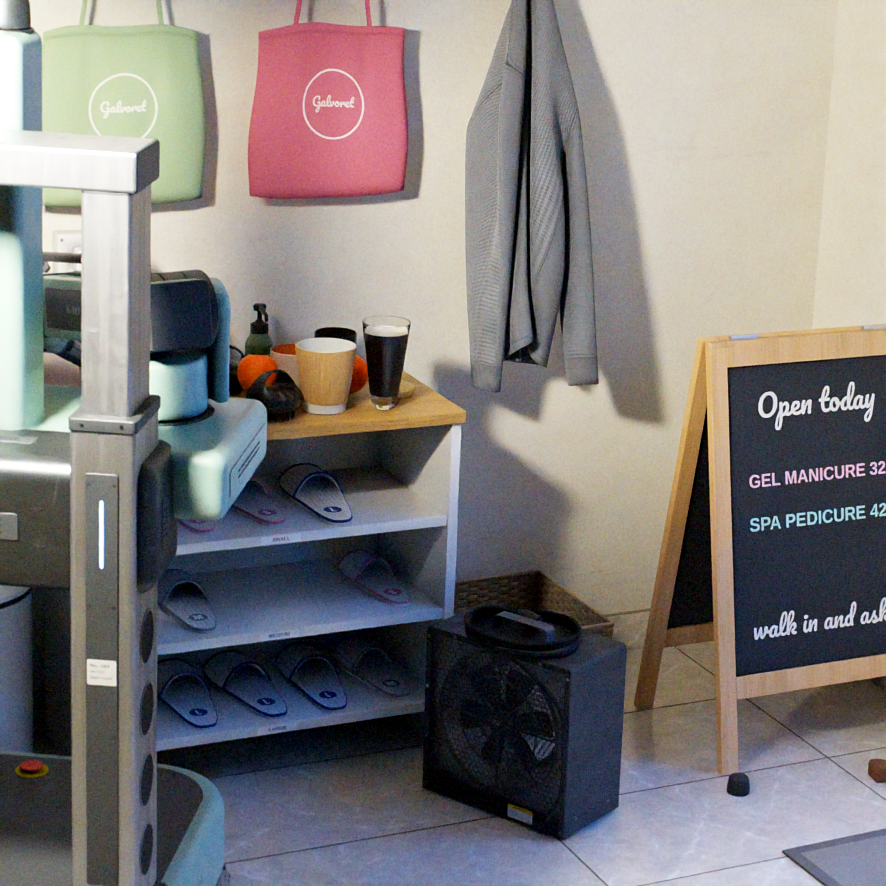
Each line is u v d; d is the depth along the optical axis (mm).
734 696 4056
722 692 4044
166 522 2814
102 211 2664
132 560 2755
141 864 2893
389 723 4198
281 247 4061
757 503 4061
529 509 4434
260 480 3973
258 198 4018
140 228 2712
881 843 3825
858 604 4175
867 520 4173
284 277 4078
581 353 4178
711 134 4414
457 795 3896
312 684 4075
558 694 3741
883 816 3938
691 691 4424
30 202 2823
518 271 4110
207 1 3886
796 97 4483
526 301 4120
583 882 3646
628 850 3762
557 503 4461
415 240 4179
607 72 4276
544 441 4412
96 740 2813
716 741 4204
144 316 2761
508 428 4368
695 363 4039
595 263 4366
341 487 4036
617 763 3873
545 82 4070
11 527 2761
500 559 4432
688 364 4521
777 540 4085
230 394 3937
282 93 3912
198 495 2844
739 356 4019
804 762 4136
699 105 4386
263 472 4133
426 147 4143
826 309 4586
